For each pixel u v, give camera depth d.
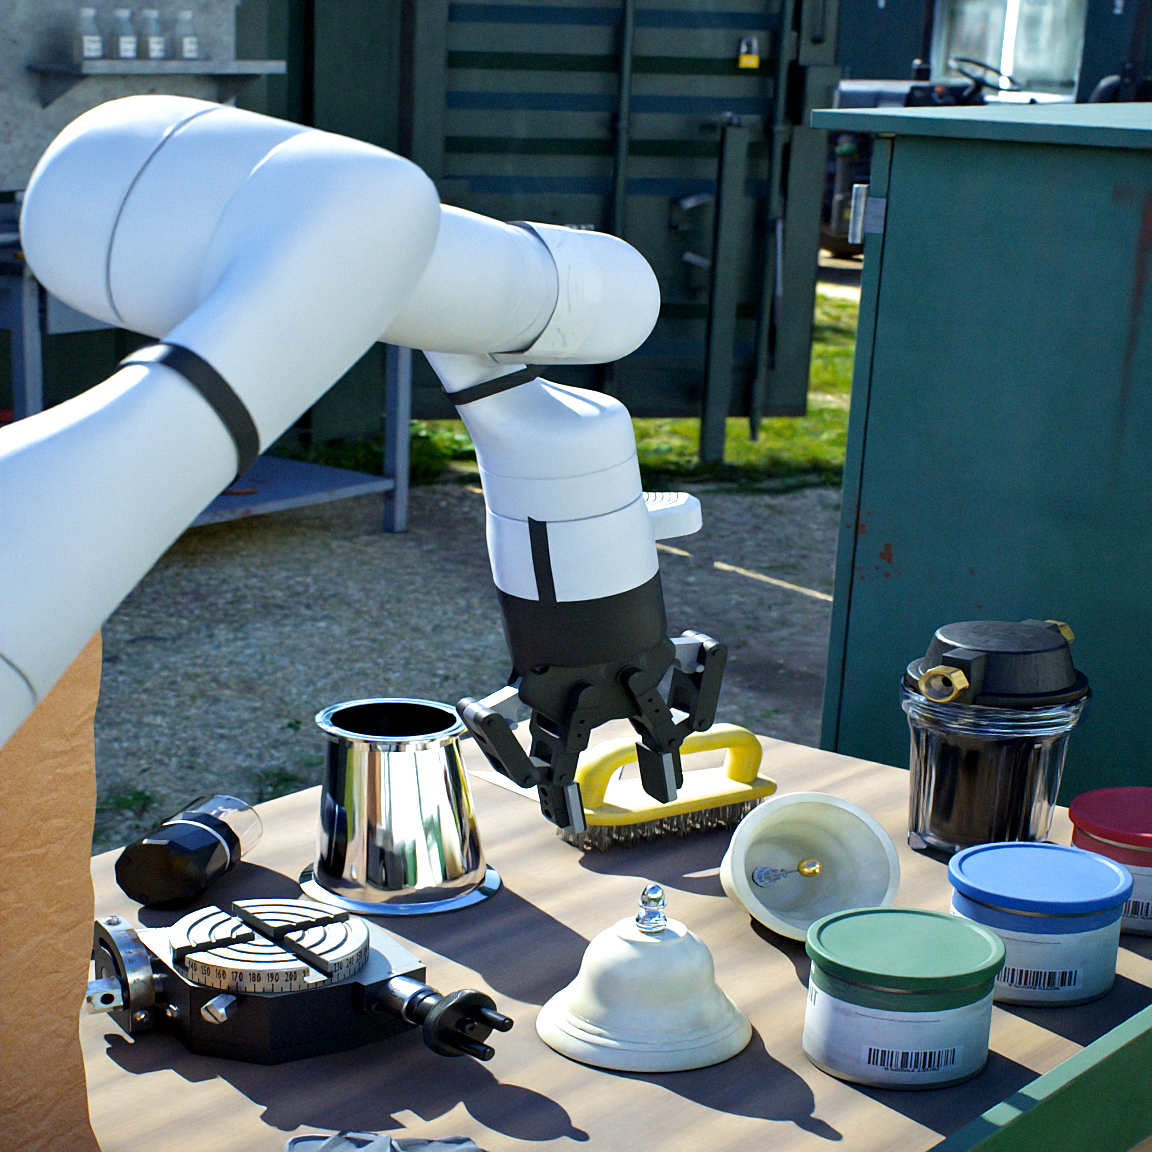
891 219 1.980
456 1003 1.182
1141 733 1.957
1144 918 1.408
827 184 11.967
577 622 1.090
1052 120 1.888
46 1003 1.053
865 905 1.397
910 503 2.036
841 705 2.131
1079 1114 1.082
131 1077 1.188
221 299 0.675
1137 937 1.411
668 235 6.608
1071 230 1.885
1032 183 1.896
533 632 1.101
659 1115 1.164
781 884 1.438
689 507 1.145
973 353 1.964
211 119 0.715
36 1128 1.071
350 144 0.716
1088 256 1.882
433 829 1.415
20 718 0.642
